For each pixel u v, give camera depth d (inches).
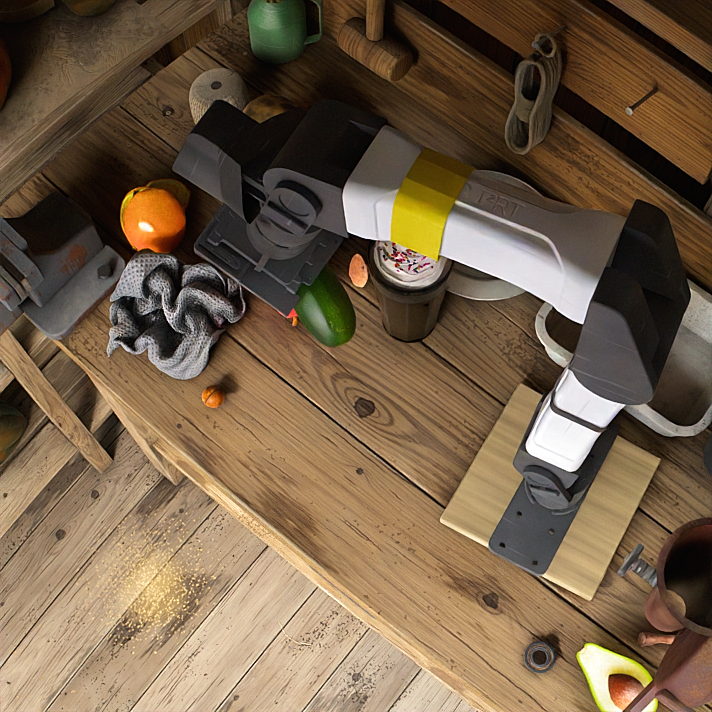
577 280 22.49
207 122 22.45
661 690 28.36
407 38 40.97
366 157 22.20
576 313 23.71
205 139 22.39
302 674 66.39
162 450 60.08
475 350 41.41
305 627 67.55
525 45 37.10
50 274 34.67
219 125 22.62
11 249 31.74
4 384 48.11
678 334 44.38
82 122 54.33
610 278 22.41
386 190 22.01
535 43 33.69
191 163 23.10
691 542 28.31
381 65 40.22
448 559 38.06
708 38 24.09
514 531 38.18
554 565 38.60
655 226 23.32
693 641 28.33
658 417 40.28
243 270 28.15
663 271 24.32
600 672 37.04
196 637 64.88
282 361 38.68
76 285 36.39
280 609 67.40
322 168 21.79
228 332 38.39
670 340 25.73
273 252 27.16
